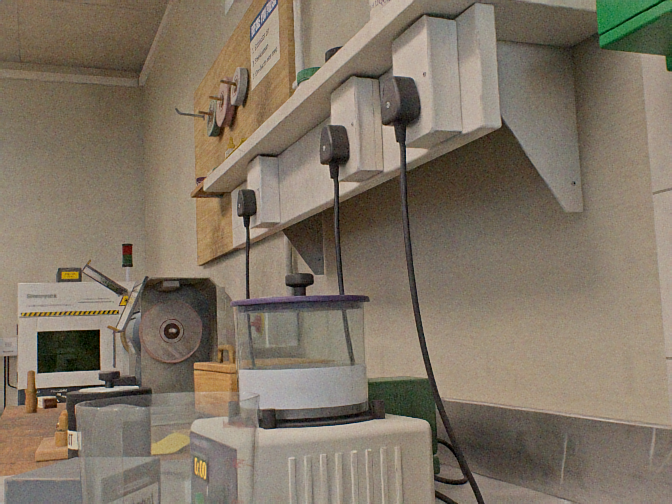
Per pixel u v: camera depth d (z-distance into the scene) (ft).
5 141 12.919
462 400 3.439
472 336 3.459
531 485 2.950
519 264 3.124
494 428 3.186
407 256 2.435
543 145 2.712
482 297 3.382
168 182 11.211
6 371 12.549
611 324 2.628
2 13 11.196
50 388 11.059
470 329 3.475
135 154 13.641
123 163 13.553
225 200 7.573
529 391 3.062
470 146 3.473
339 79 3.050
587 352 2.742
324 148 3.026
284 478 2.130
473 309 3.451
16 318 12.685
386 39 2.651
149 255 13.048
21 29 11.789
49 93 13.247
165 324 6.156
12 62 13.092
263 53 6.312
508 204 3.196
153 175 12.605
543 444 2.880
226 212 7.534
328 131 3.002
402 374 4.115
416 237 3.963
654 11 1.984
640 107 2.501
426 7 2.402
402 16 2.463
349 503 2.198
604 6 2.158
